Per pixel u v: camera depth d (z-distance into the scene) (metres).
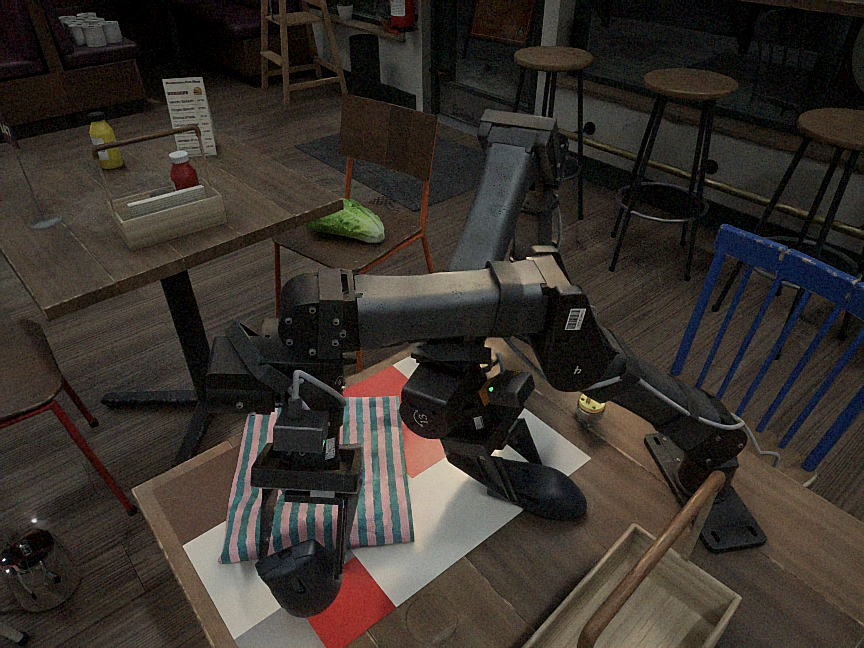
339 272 0.561
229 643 0.661
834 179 2.452
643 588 0.699
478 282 0.559
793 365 2.140
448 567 0.728
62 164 3.663
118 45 4.118
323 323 0.536
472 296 0.545
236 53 4.786
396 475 0.834
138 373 2.149
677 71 2.366
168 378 2.126
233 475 0.841
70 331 2.348
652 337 2.275
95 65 4.083
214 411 0.572
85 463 1.828
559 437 0.889
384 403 0.922
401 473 0.837
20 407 1.381
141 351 2.246
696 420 0.674
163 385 2.098
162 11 5.297
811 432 1.891
